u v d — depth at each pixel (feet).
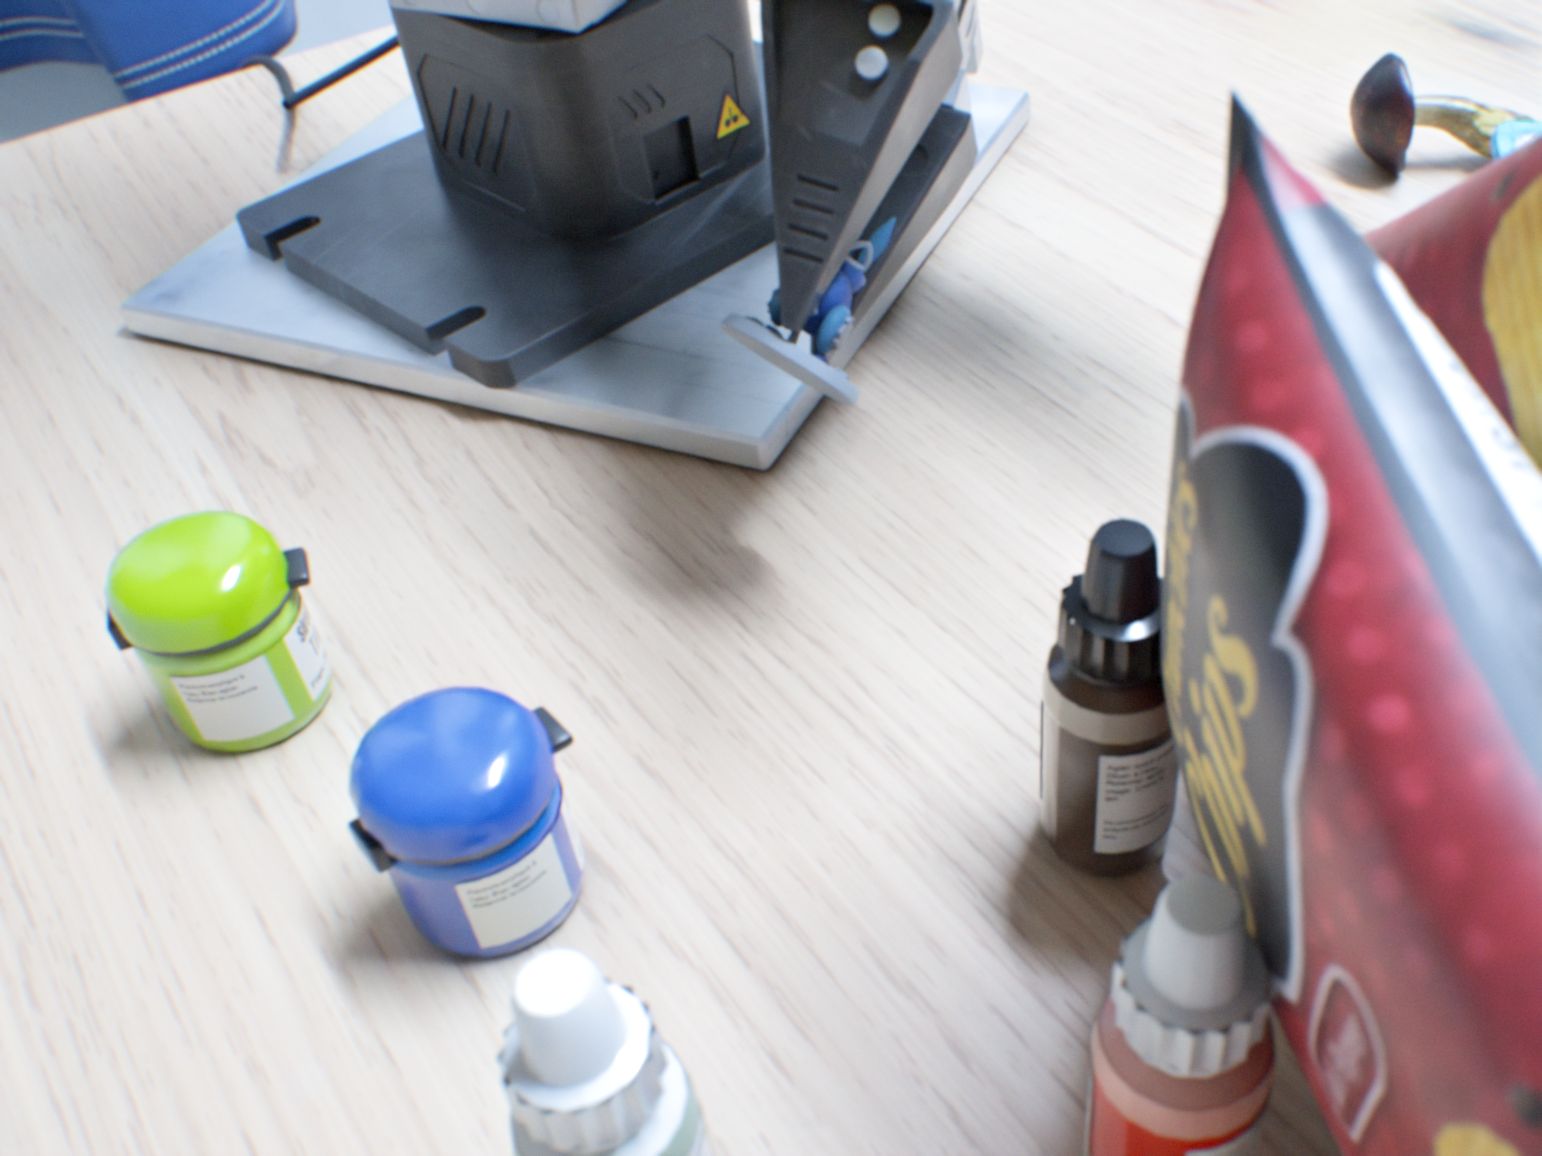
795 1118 0.831
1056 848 0.937
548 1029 0.599
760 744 1.031
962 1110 0.830
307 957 0.921
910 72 0.882
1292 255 0.528
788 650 1.096
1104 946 0.902
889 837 0.968
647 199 1.414
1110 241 1.493
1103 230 1.509
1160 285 1.431
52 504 1.257
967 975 0.892
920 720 1.041
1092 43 1.827
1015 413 1.295
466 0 1.295
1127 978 0.651
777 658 1.090
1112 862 0.921
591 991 0.606
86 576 1.188
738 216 1.427
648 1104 0.647
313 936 0.932
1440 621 0.471
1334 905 0.498
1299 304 0.523
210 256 1.473
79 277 1.527
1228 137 0.561
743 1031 0.871
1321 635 0.490
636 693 1.071
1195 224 1.509
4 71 3.147
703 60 1.391
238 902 0.953
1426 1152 0.480
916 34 0.902
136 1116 0.847
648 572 1.165
